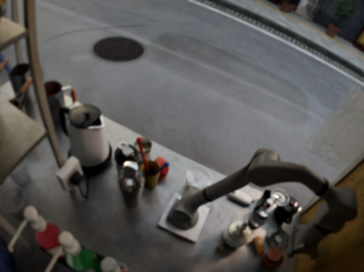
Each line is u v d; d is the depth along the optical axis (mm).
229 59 3563
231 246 783
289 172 495
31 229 511
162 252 691
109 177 775
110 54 2477
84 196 658
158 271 643
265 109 3019
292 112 3248
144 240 690
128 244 656
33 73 342
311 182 508
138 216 735
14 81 655
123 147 723
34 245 487
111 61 2405
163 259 677
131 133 948
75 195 667
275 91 3453
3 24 249
